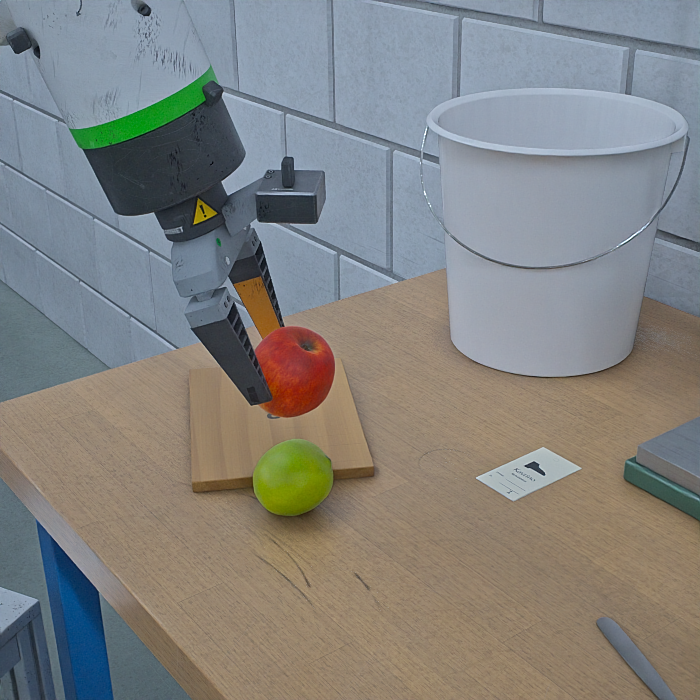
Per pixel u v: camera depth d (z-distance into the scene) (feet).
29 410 3.862
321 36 6.227
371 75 5.956
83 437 3.688
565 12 4.751
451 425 3.722
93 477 3.463
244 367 2.584
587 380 3.999
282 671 2.666
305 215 2.463
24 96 10.236
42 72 2.320
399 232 6.135
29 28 2.243
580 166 3.613
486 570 3.008
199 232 2.504
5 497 8.456
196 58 2.346
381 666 2.677
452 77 5.443
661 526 3.180
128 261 9.319
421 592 2.928
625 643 2.732
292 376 2.650
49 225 10.667
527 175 3.657
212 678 2.649
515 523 3.205
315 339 2.738
